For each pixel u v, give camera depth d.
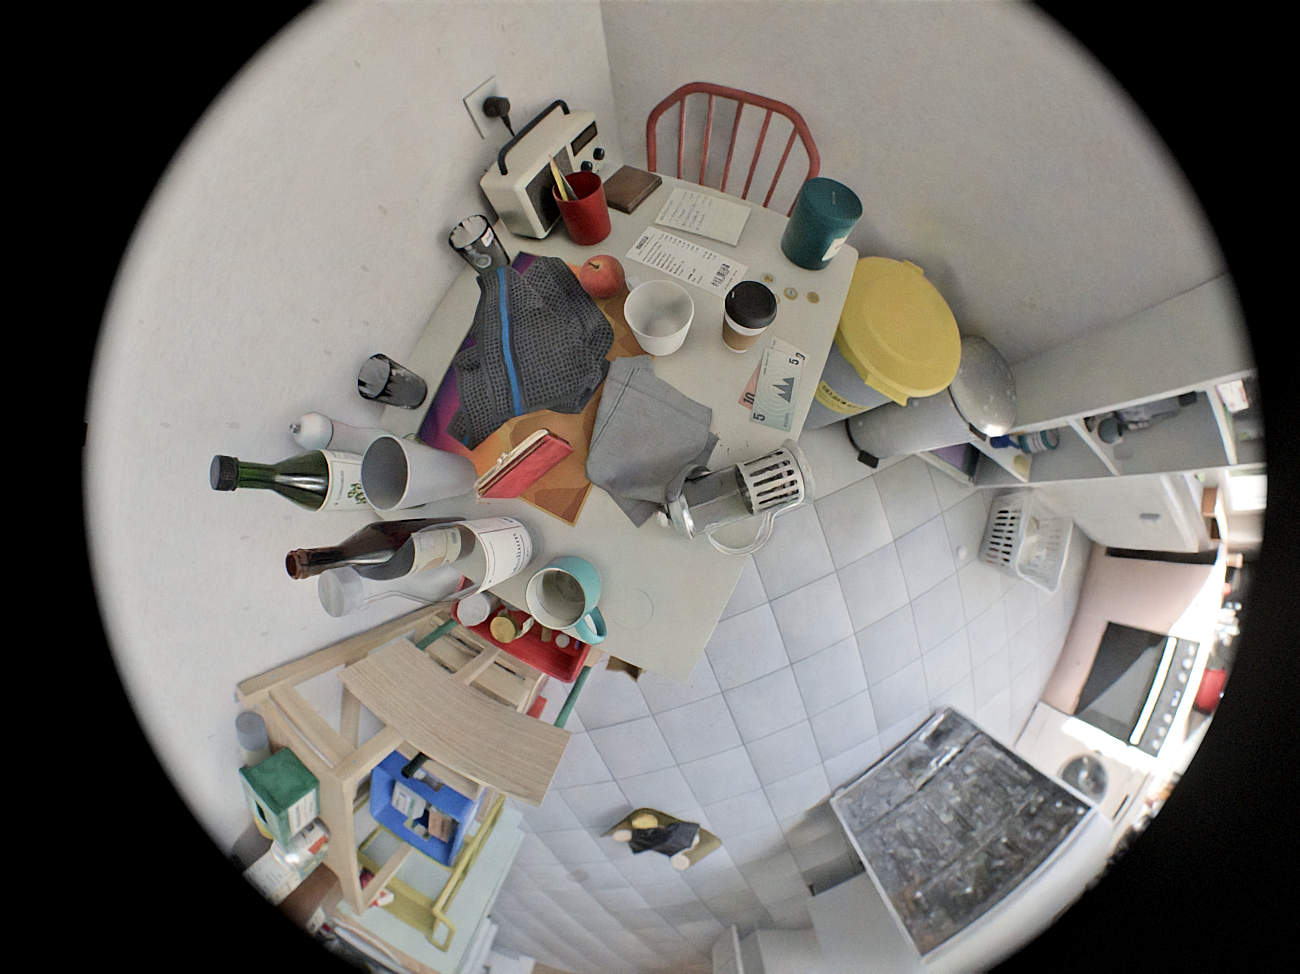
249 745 0.178
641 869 1.013
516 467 0.345
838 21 0.221
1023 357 0.661
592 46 0.355
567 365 0.418
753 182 0.650
